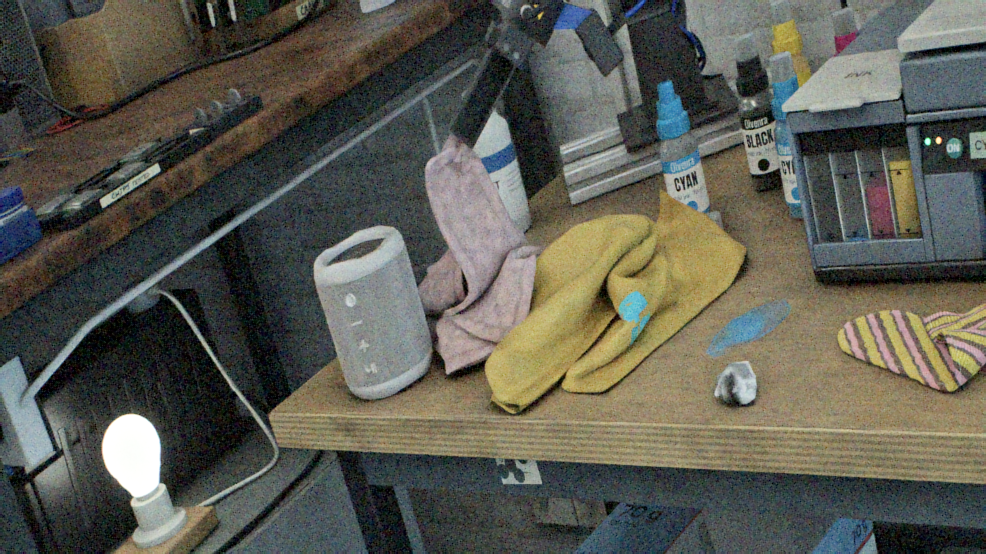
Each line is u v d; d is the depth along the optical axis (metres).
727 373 1.092
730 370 1.090
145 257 1.427
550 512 2.192
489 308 1.303
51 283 1.333
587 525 2.157
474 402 1.251
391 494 1.433
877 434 0.995
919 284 1.160
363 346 1.299
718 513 1.660
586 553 1.682
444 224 1.293
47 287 1.332
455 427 1.241
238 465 1.798
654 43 1.561
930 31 1.066
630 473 1.199
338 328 1.304
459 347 1.302
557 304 1.233
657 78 1.576
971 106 1.071
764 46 1.686
